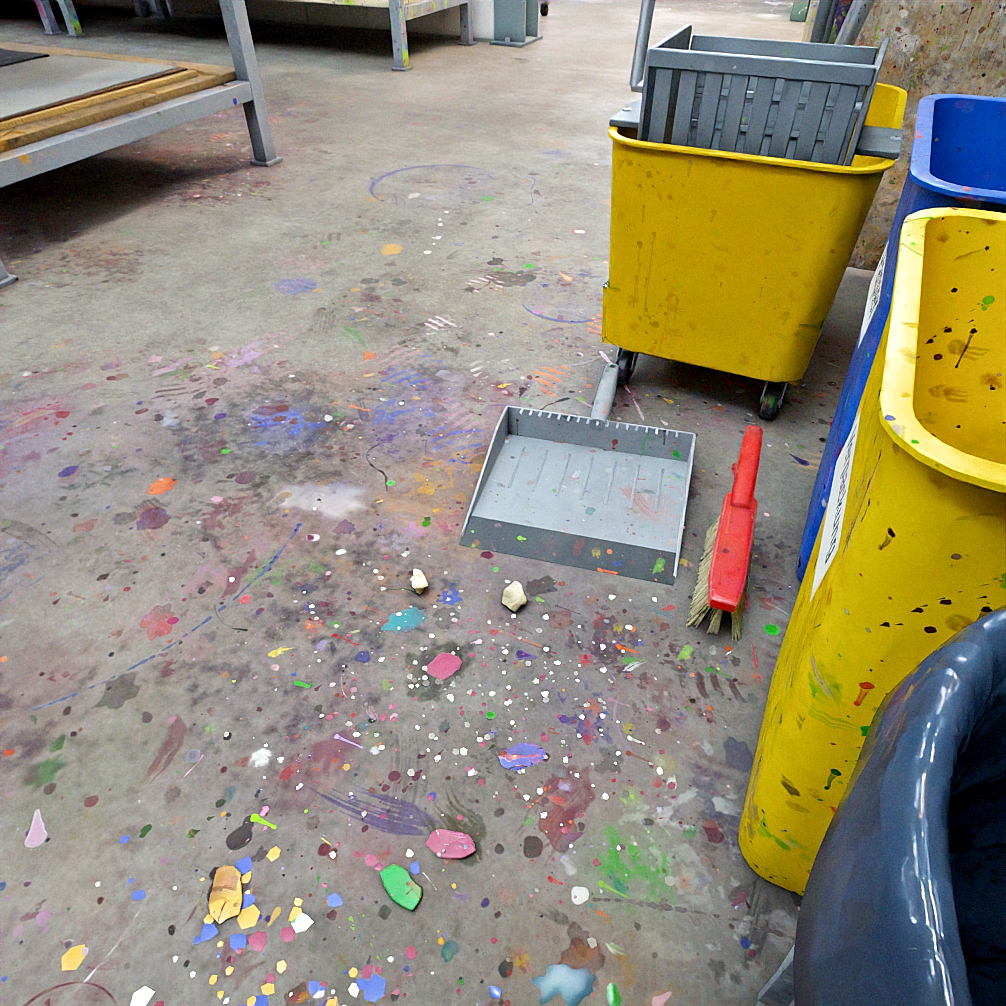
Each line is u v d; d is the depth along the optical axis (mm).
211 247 1434
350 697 661
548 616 731
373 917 523
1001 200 448
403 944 510
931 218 421
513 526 820
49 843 564
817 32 987
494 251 1412
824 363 1093
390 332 1172
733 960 502
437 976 495
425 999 485
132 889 538
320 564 786
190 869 549
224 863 552
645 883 540
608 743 625
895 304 339
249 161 1844
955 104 636
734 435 958
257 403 1020
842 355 1111
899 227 570
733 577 689
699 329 909
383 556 795
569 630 717
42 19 3185
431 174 1761
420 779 602
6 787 598
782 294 834
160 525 834
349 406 1014
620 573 773
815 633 379
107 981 494
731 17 3475
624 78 2520
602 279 1316
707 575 738
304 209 1588
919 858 144
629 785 597
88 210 1590
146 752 621
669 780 600
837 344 1136
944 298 455
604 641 707
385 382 1060
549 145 1934
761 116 742
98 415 1000
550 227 1503
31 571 781
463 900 532
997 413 481
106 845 563
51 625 725
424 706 654
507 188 1683
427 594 753
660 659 691
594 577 770
